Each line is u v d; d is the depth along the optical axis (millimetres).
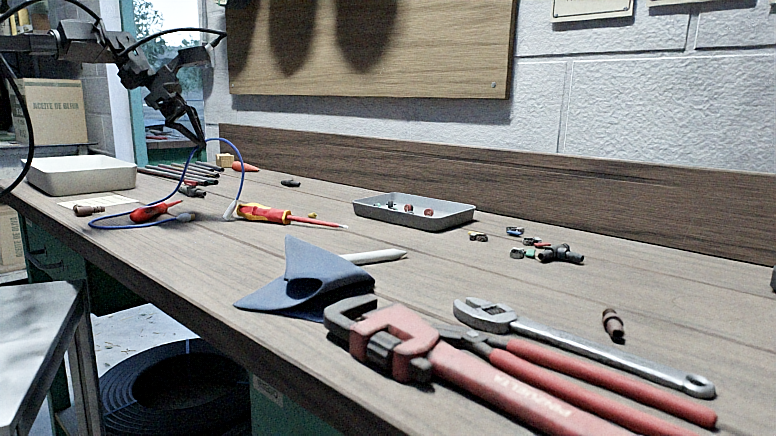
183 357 1599
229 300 588
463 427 369
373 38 1252
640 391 401
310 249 611
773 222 739
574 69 944
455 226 958
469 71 1078
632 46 870
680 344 504
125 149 2688
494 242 853
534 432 365
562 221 964
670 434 349
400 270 703
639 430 363
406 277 676
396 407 391
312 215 990
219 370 1625
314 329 519
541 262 752
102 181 1197
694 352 488
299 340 495
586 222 932
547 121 997
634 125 888
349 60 1322
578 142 961
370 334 449
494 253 791
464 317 536
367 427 397
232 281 648
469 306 568
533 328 506
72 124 2689
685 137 837
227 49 1717
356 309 517
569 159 935
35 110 2555
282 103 1586
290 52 1485
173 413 1309
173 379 1599
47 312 825
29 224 1297
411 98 1227
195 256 745
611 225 901
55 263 1120
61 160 1379
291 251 621
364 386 418
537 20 978
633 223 875
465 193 1108
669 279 691
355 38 1294
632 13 862
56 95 2612
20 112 2629
